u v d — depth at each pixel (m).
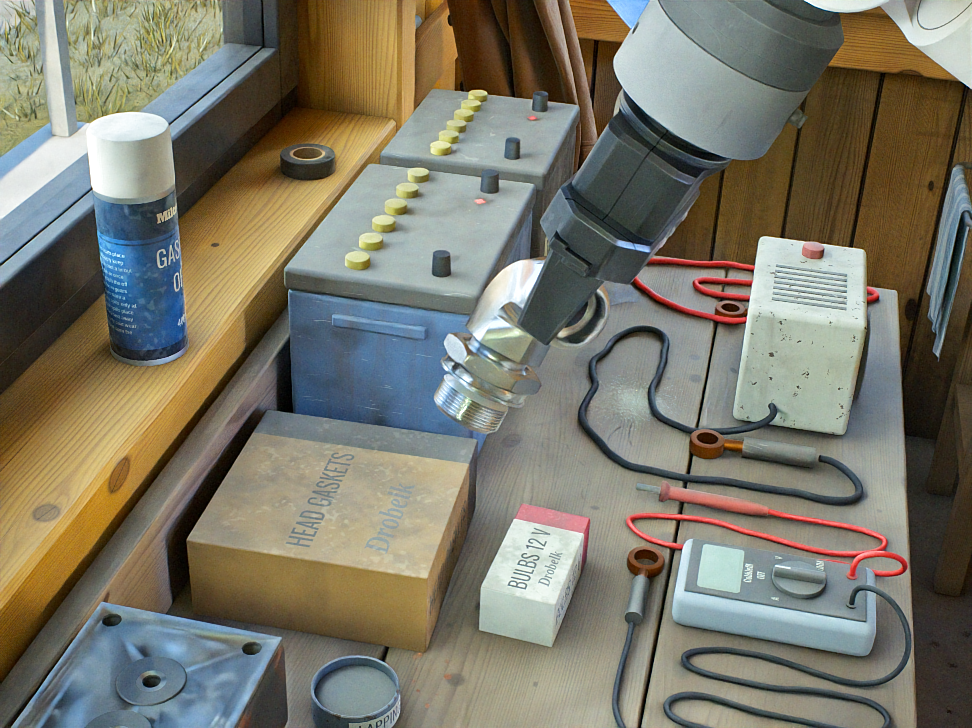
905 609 1.128
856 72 2.566
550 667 1.056
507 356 0.766
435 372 1.215
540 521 1.139
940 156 2.607
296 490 1.113
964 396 2.568
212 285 1.274
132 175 1.061
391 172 1.383
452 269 1.205
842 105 2.603
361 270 1.197
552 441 1.320
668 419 1.349
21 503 0.981
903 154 2.622
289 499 1.102
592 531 1.203
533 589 1.065
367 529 1.073
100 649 0.861
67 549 0.974
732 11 0.606
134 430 1.067
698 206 2.774
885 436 1.349
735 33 0.610
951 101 2.551
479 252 1.236
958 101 2.548
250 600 1.072
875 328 1.536
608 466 1.288
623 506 1.236
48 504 0.981
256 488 1.113
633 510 1.231
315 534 1.065
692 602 1.083
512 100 1.572
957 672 2.303
